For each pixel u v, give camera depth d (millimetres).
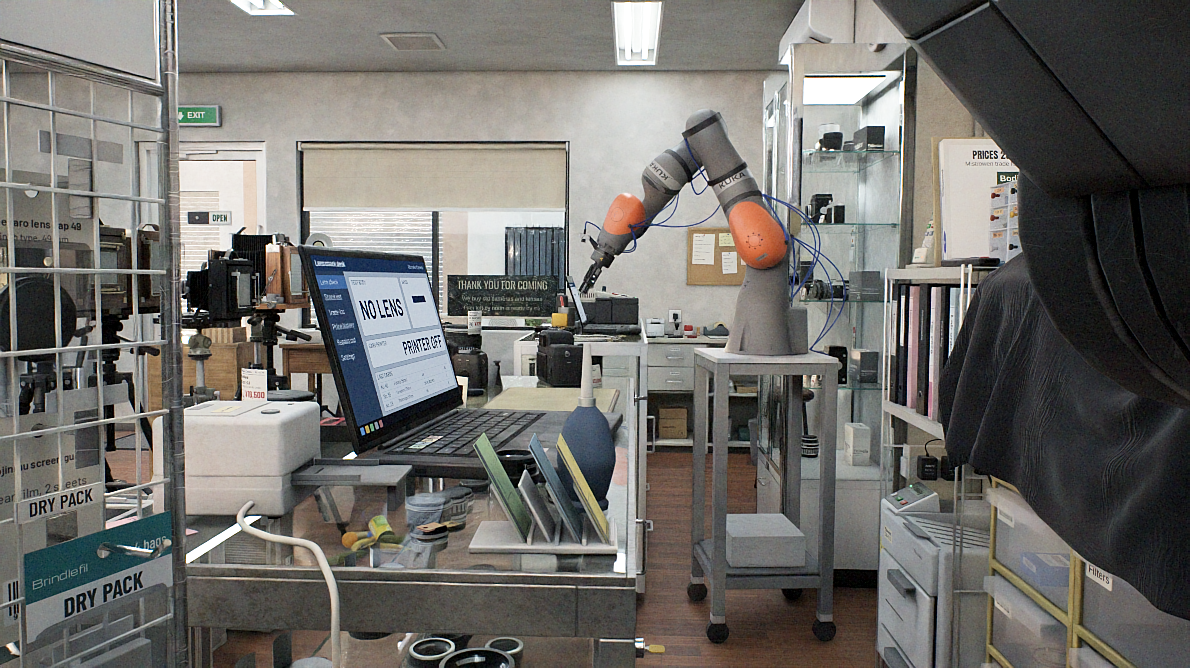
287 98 5890
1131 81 137
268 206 5937
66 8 469
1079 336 193
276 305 3472
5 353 442
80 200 485
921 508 2028
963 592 1690
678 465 5083
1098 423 1122
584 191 5827
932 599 1762
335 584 582
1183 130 136
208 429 703
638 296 5848
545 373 1647
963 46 163
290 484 724
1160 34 125
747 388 5434
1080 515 1139
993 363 1473
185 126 5935
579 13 4538
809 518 3063
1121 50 134
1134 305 169
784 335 2641
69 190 472
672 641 2602
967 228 1973
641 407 2783
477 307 6021
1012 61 156
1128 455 1047
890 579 1932
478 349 1693
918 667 1815
